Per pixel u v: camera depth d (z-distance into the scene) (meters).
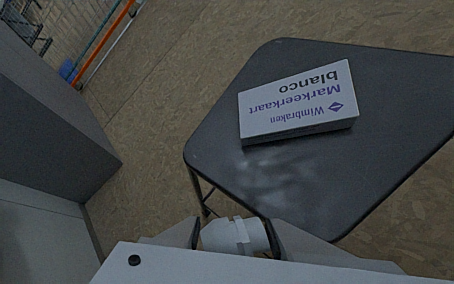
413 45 0.669
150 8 1.571
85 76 1.936
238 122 0.359
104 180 1.395
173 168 1.113
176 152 1.125
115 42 1.751
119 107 1.518
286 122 0.290
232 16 1.112
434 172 0.585
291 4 0.937
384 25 0.725
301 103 0.285
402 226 0.597
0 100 0.756
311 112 0.275
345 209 0.254
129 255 0.093
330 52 0.301
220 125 0.378
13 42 1.116
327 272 0.061
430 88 0.235
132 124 1.390
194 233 0.126
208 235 0.124
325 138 0.282
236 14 1.100
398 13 0.710
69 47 2.312
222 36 1.121
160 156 1.185
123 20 1.763
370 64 0.271
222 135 0.371
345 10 0.805
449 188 0.563
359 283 0.056
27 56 1.160
